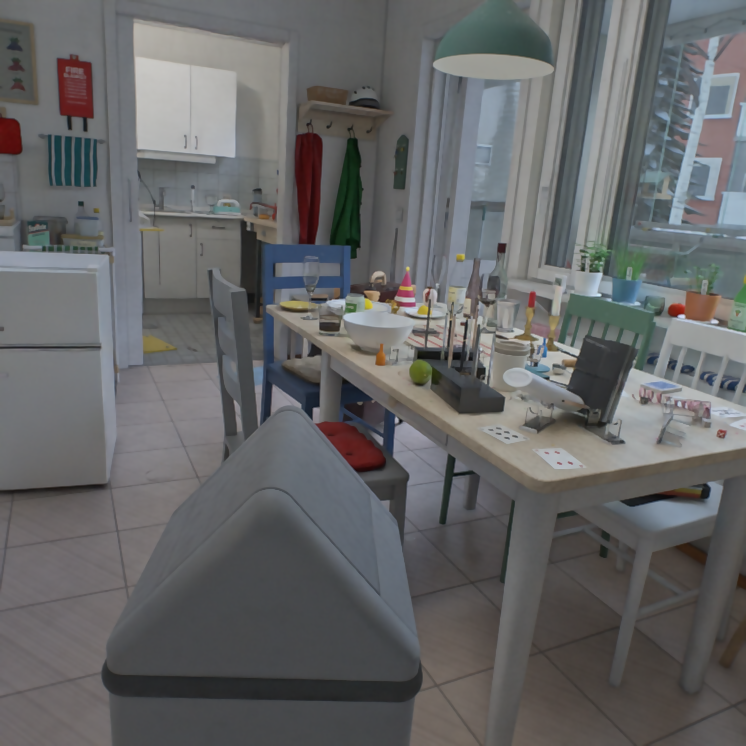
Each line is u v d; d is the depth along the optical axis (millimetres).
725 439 1284
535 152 2888
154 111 5318
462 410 1325
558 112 2782
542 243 2936
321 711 739
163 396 3510
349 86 4079
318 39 3913
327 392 2032
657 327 2326
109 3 3378
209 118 5521
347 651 716
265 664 716
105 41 3419
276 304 2617
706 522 1573
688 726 1494
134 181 3725
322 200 4216
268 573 683
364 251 4454
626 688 1599
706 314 2060
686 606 1955
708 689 1614
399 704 741
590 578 2069
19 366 2205
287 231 4160
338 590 695
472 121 3832
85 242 3347
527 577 1174
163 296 5556
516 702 1275
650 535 1475
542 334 2740
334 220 4185
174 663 710
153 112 5317
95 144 3493
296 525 679
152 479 2531
